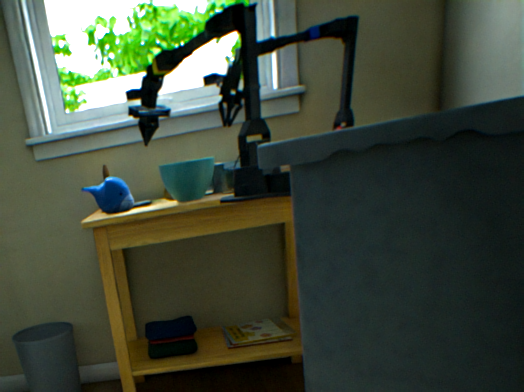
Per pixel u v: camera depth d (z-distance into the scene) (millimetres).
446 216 407
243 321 2225
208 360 1840
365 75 1846
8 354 2366
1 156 2040
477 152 379
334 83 1863
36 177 2061
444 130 372
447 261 420
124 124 1928
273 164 470
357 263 471
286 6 1776
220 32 1314
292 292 2075
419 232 424
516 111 341
